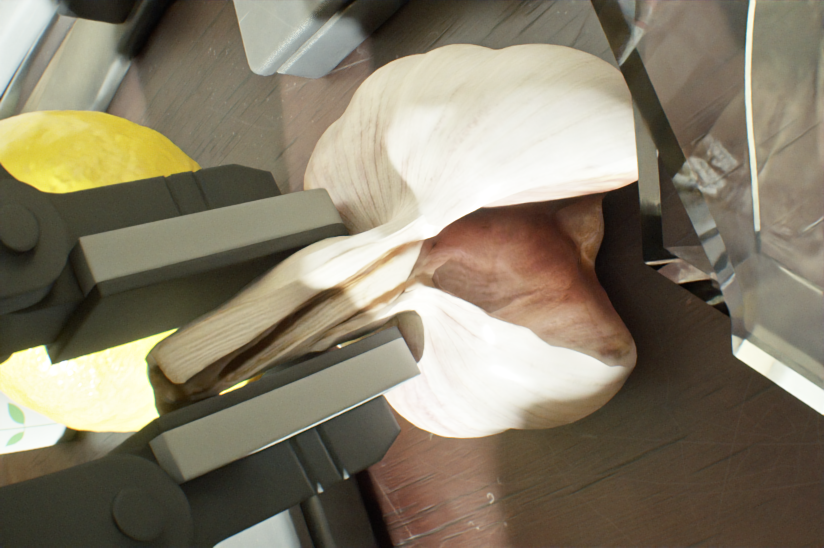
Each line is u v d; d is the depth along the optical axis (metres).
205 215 0.087
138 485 0.064
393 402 0.107
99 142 0.138
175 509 0.065
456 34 0.147
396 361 0.094
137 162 0.139
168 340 0.081
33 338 0.079
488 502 0.135
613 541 0.118
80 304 0.077
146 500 0.063
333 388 0.086
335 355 0.089
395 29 0.158
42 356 0.124
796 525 0.098
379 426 0.092
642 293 0.119
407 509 0.148
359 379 0.089
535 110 0.093
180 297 0.088
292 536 0.136
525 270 0.106
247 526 0.074
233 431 0.075
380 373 0.092
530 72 0.096
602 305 0.109
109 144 0.139
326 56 0.162
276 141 0.181
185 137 0.209
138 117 0.229
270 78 0.184
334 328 0.093
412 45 0.154
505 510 0.133
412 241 0.095
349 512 0.148
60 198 0.080
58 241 0.072
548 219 0.117
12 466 0.325
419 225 0.094
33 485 0.057
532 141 0.091
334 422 0.089
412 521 0.147
